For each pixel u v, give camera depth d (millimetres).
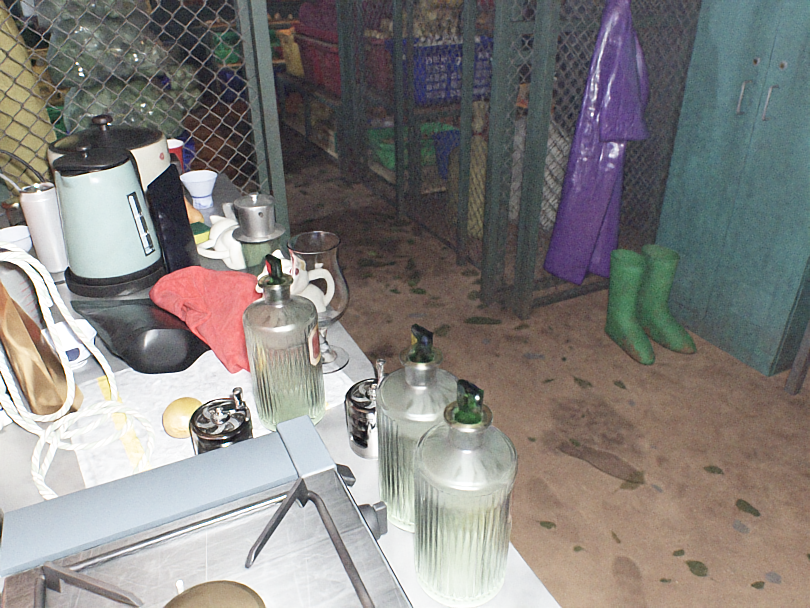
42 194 1048
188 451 698
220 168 4375
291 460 578
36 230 1068
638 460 1771
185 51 6503
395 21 2942
